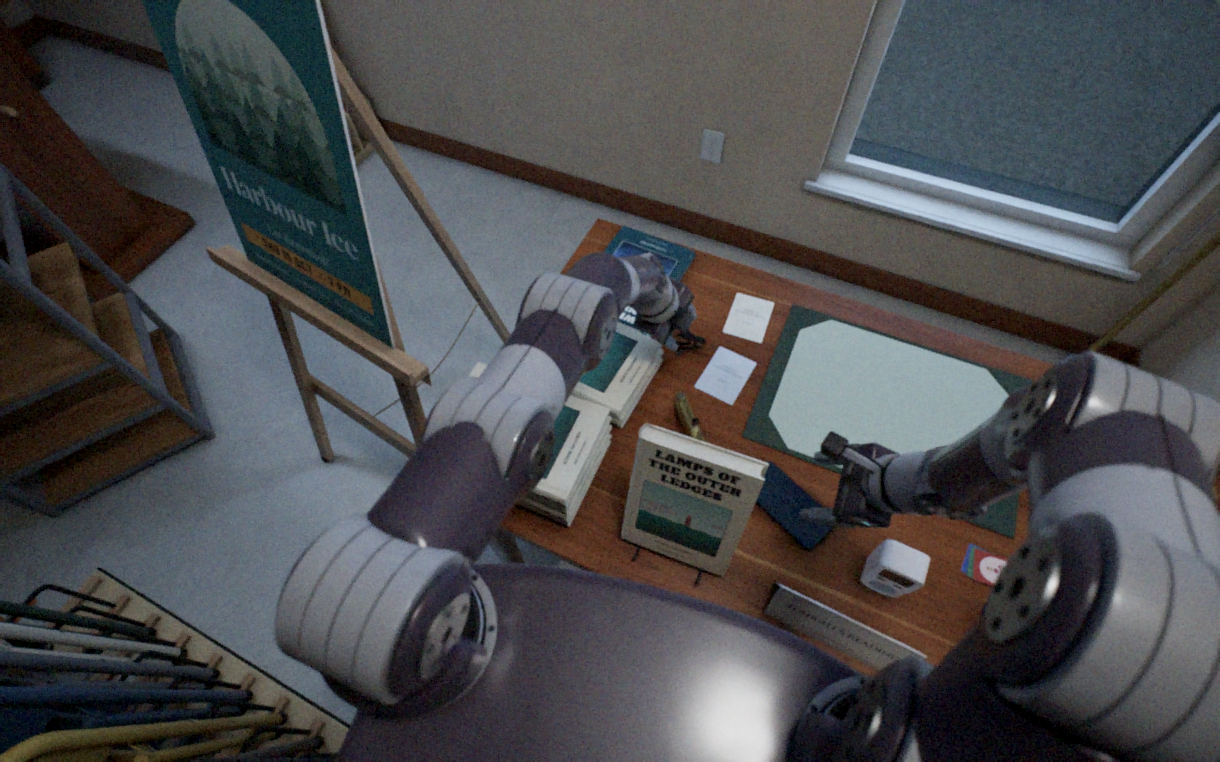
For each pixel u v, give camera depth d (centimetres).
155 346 206.2
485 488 46.1
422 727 47.9
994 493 53.6
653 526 90.0
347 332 113.1
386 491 45.6
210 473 187.3
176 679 122.8
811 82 169.9
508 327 213.7
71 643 108.4
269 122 91.5
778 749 46.3
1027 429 37.7
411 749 47.1
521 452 48.3
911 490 64.6
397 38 224.6
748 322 118.1
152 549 175.0
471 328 214.0
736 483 77.7
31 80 298.6
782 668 49.3
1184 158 152.1
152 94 297.1
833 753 39.9
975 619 88.2
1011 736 27.5
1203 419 33.4
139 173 265.3
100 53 318.7
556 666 50.0
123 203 227.1
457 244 235.9
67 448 167.0
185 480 186.3
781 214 210.0
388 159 116.8
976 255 188.8
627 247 126.4
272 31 78.5
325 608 38.0
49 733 67.7
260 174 102.4
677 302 93.3
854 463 70.5
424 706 44.4
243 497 182.7
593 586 53.3
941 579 91.3
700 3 166.5
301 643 38.5
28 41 323.8
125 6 282.7
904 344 113.8
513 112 227.9
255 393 202.4
